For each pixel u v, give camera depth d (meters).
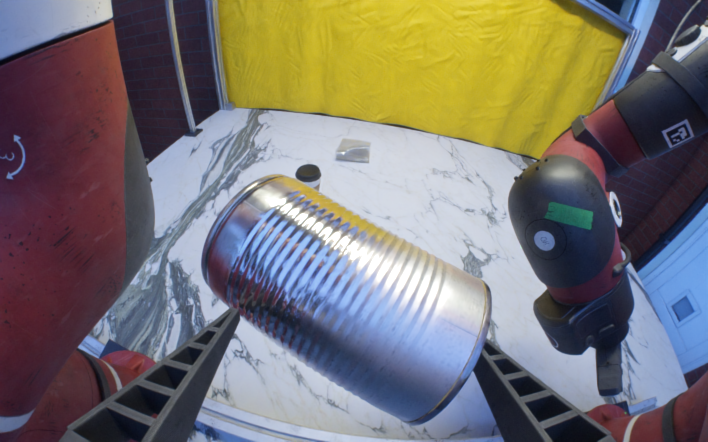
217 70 0.952
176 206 0.597
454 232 0.653
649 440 0.136
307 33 0.871
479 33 0.784
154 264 0.459
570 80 0.825
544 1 0.634
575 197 0.150
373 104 1.060
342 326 0.076
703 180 0.829
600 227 0.144
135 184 0.116
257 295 0.083
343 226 0.095
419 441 0.271
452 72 0.915
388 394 0.073
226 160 0.779
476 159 0.990
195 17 0.943
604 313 0.155
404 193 0.751
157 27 0.962
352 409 0.331
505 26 0.746
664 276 1.192
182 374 0.052
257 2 0.783
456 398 0.351
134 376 0.235
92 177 0.082
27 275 0.054
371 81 0.995
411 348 0.072
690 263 0.975
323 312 0.077
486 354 0.072
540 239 0.174
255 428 0.265
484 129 1.068
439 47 0.864
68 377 0.123
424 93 1.009
